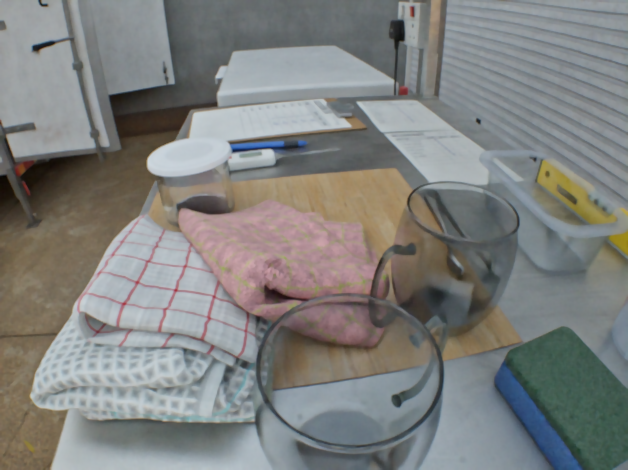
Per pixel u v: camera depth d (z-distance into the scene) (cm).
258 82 102.8
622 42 62.8
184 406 19.0
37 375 18.9
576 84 79.5
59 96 149.6
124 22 254.3
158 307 21.9
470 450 19.6
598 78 71.8
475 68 125.9
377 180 48.7
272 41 301.6
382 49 318.3
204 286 25.5
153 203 45.4
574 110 82.4
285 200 44.9
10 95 147.2
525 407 20.1
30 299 146.8
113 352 20.3
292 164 53.8
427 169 51.6
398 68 330.4
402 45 318.1
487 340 26.4
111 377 18.5
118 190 233.5
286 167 53.0
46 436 94.5
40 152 165.8
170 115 322.8
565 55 80.9
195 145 40.4
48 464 87.1
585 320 27.2
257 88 96.9
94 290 20.7
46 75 143.2
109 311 20.1
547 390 19.2
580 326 26.7
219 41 294.4
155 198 46.4
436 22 75.2
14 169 172.8
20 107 151.2
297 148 59.0
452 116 73.1
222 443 20.7
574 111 82.3
